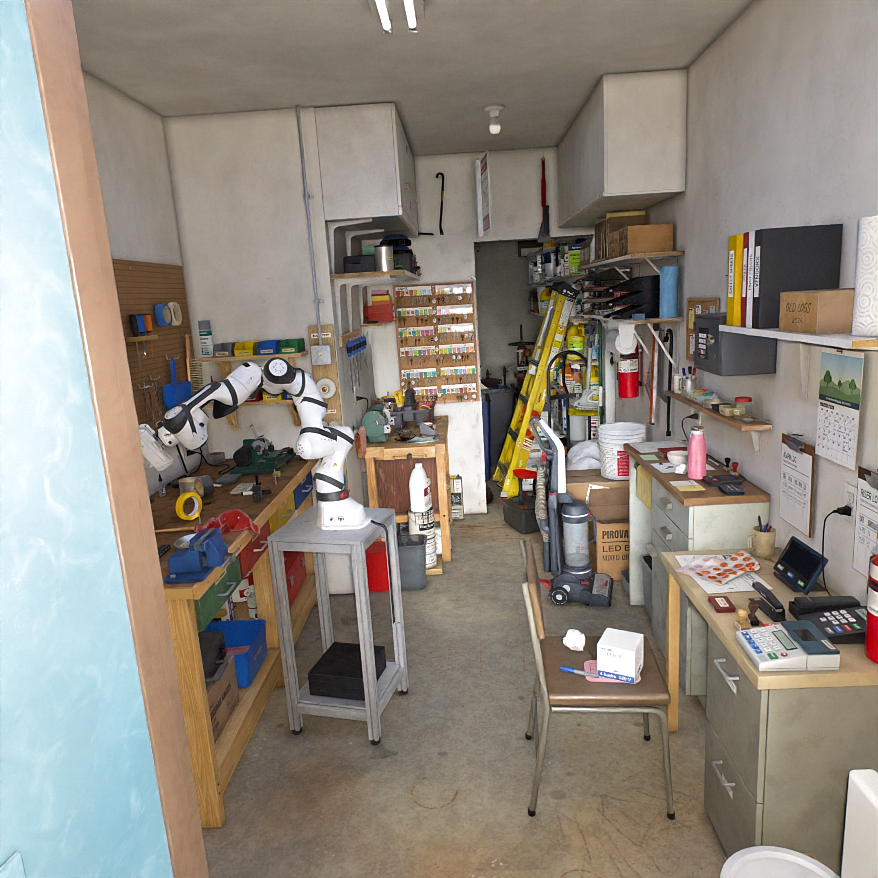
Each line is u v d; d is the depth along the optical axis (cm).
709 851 209.5
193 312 375.0
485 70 310.1
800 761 176.9
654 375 398.1
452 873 207.2
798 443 230.6
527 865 208.4
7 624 40.7
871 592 173.0
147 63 276.1
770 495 258.6
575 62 306.7
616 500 420.3
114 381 58.0
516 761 255.0
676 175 334.9
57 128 51.6
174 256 358.9
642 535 365.0
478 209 494.4
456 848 216.5
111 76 288.6
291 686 273.6
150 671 61.6
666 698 215.3
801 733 175.2
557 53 293.6
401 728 278.7
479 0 236.0
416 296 508.2
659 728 268.9
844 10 193.8
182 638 216.4
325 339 374.5
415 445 424.3
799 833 181.5
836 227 199.5
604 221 416.8
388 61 290.8
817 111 211.0
